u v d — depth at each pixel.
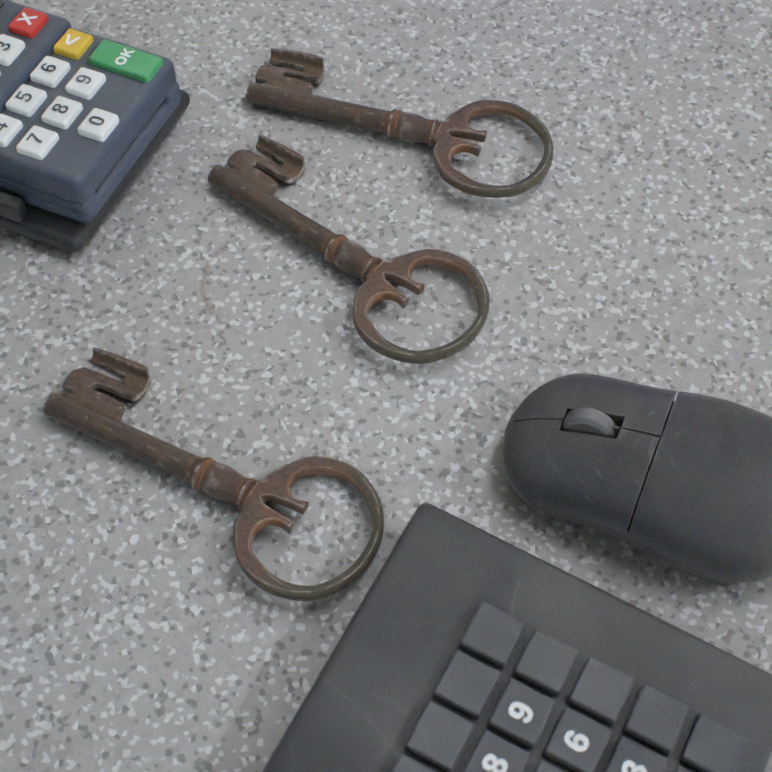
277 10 0.641
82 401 0.509
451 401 0.518
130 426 0.500
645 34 0.634
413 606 0.448
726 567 0.456
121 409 0.506
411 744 0.419
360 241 0.562
